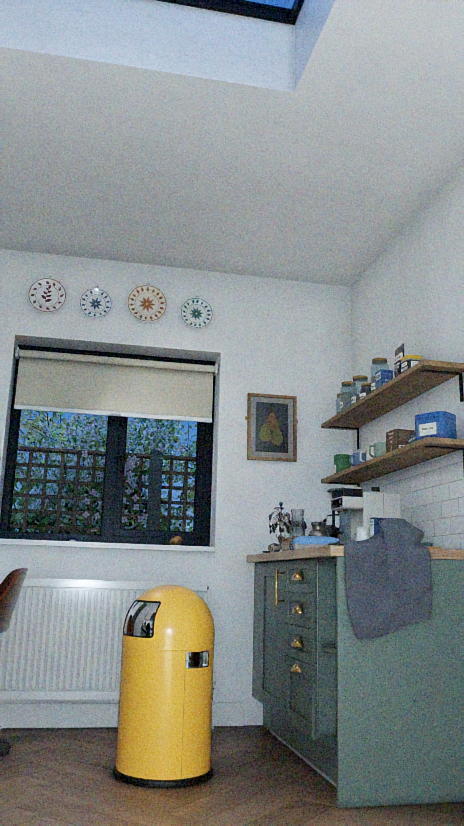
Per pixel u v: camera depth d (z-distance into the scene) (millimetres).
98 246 4020
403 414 3573
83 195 3478
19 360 4038
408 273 3632
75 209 3614
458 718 2564
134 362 4129
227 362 4201
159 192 3435
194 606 2832
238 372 4201
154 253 4091
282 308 4354
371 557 2618
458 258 3122
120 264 4202
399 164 3145
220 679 3783
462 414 2994
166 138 3005
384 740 2492
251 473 4077
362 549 2623
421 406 3380
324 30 2379
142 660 2730
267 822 2248
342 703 2491
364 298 4224
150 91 2710
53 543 3742
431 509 3186
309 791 2595
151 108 2811
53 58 2542
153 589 2904
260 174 3258
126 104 2790
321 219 3652
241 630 3865
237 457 4082
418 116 2812
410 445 2974
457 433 3024
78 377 4082
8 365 3931
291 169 3211
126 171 3261
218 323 4245
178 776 2626
